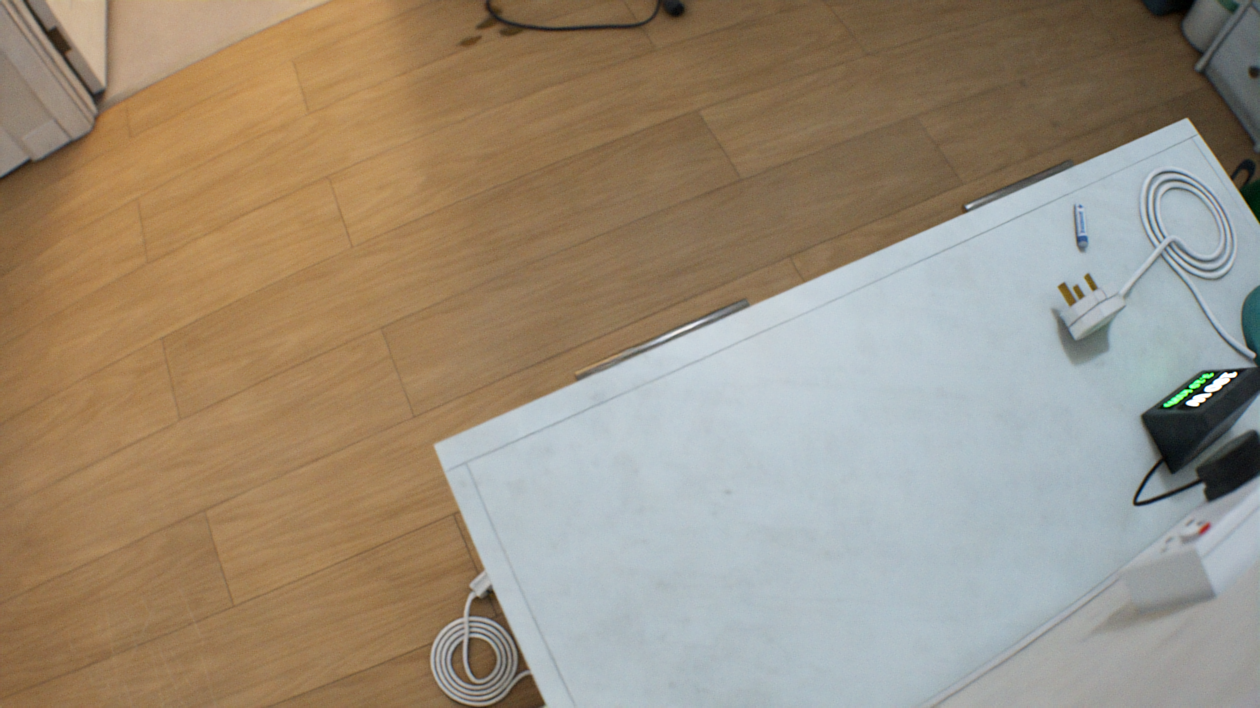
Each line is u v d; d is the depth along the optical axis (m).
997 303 0.671
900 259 0.685
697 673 0.571
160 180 1.686
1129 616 0.459
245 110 1.748
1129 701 0.316
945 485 0.617
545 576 0.595
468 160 1.685
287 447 1.473
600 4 1.840
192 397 1.506
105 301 1.581
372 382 1.517
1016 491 0.614
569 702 0.563
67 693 1.291
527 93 1.745
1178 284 0.681
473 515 0.611
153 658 1.327
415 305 1.571
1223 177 0.728
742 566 0.598
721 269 1.596
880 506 0.612
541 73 1.765
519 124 1.716
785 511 0.612
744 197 1.653
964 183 1.673
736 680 0.569
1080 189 0.715
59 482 1.440
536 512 0.612
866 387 0.645
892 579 0.592
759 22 1.823
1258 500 0.383
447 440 0.631
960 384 0.646
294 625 1.360
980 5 1.871
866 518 0.609
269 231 1.632
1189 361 0.653
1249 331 0.652
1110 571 0.589
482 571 1.399
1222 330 0.658
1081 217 0.692
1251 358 0.654
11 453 1.459
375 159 1.689
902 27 1.830
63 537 1.401
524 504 0.614
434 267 1.599
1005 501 0.612
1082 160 1.706
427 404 1.503
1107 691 0.350
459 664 1.343
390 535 1.419
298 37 1.823
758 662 0.573
